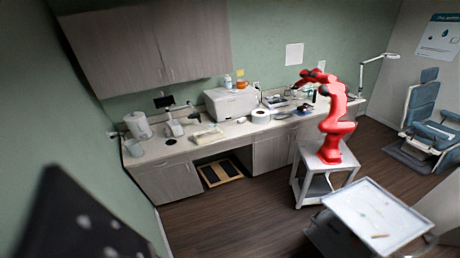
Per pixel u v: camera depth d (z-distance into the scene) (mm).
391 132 2986
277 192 2258
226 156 2833
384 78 2894
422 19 2147
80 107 1218
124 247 801
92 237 613
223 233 1875
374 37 2456
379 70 2914
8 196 435
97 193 947
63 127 886
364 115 3450
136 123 1743
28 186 512
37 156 610
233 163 2622
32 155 586
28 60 759
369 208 1191
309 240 1737
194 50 1493
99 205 790
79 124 1101
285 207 2079
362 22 2236
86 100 1394
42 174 584
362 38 2395
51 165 620
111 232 765
